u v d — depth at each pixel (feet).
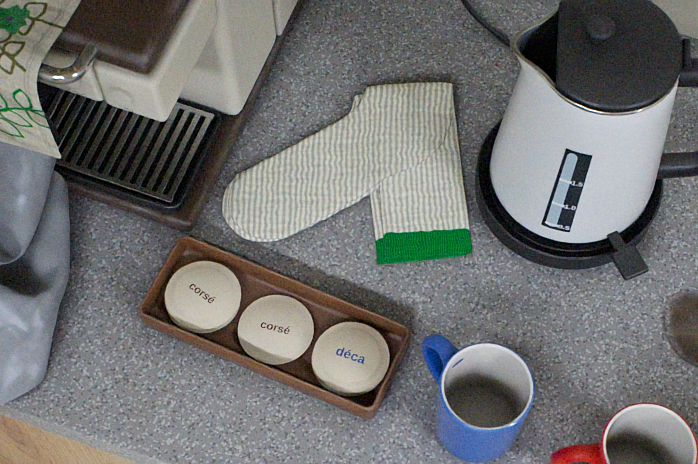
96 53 2.832
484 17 3.908
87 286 3.515
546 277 3.572
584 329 3.514
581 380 3.455
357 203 3.643
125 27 2.840
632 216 3.470
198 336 3.370
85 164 3.506
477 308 3.528
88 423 3.362
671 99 3.063
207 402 3.396
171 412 3.382
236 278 3.483
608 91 2.953
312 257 3.572
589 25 2.938
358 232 3.607
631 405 3.094
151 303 3.462
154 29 2.842
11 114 2.952
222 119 3.637
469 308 3.527
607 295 3.556
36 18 2.828
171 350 3.450
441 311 3.521
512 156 3.339
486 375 3.330
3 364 3.330
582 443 3.386
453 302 3.533
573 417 3.413
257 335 3.435
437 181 3.647
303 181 3.635
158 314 3.479
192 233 3.589
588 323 3.521
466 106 3.782
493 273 3.571
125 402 3.388
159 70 2.896
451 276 3.563
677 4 3.792
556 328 3.512
